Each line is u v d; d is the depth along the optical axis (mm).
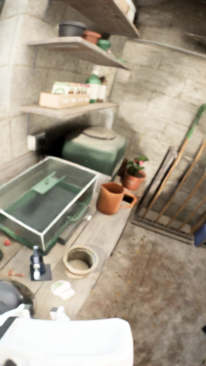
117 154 962
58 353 69
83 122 1233
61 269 507
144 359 611
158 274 1338
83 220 703
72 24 341
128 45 1045
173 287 1222
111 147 921
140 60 1113
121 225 737
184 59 959
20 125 657
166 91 1220
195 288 1212
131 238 1671
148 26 848
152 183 1625
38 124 771
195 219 1888
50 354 65
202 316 936
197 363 503
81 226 690
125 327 103
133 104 1415
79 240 628
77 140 919
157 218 1766
